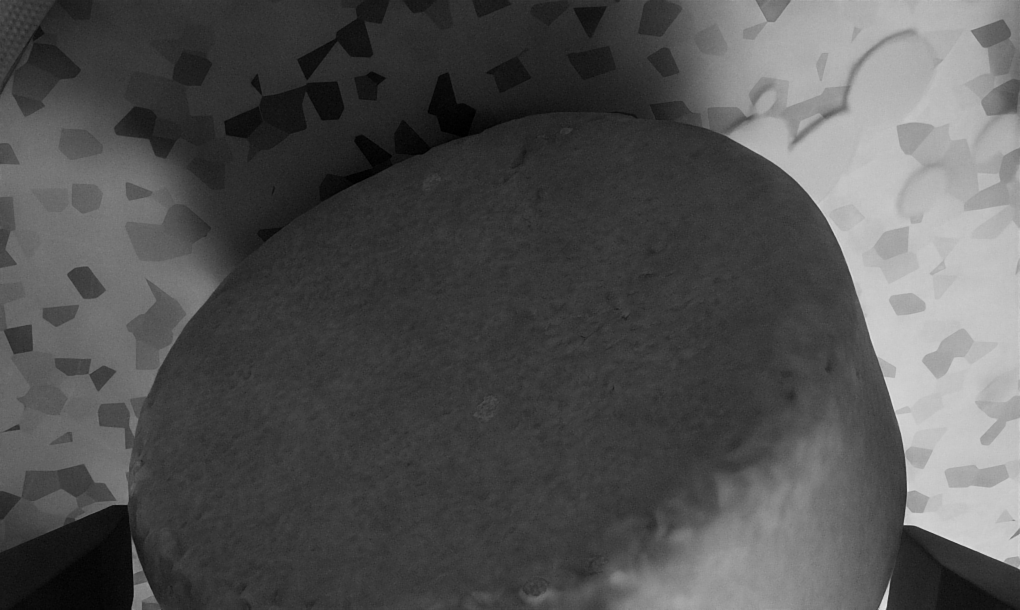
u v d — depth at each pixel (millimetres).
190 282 211
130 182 202
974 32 207
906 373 234
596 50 201
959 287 227
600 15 199
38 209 203
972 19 206
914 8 204
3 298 208
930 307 228
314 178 205
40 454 222
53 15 190
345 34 196
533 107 204
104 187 202
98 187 202
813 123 211
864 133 213
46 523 228
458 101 203
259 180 205
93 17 191
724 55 204
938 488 246
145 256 208
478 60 200
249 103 199
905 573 181
